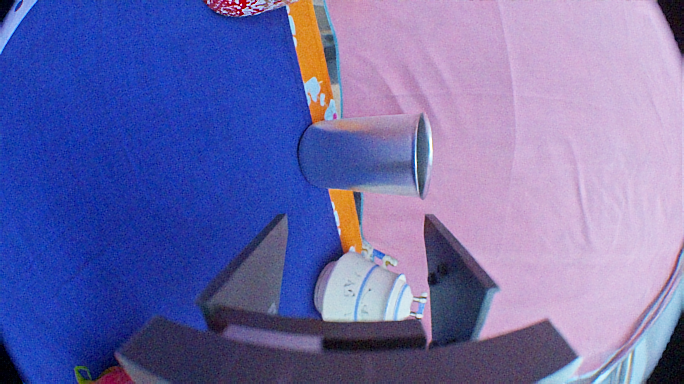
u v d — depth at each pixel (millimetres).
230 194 180
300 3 227
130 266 109
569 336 282
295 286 251
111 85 92
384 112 284
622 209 162
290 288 244
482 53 212
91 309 78
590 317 241
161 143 129
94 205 90
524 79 196
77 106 74
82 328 67
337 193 317
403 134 190
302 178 254
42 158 56
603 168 167
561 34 150
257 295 84
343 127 223
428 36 237
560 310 269
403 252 393
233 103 175
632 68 90
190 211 150
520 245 264
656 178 97
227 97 170
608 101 136
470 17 202
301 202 255
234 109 177
